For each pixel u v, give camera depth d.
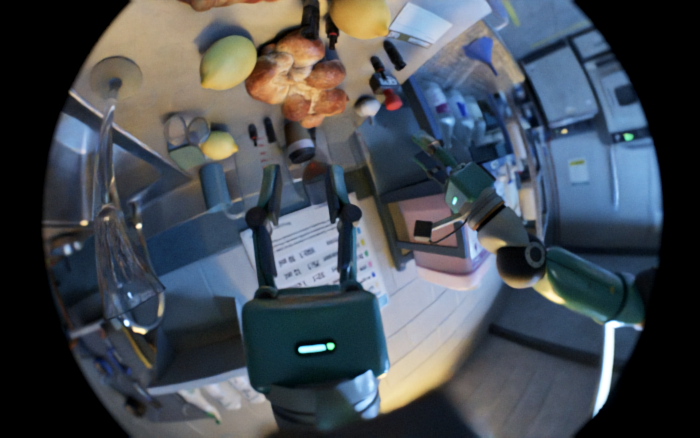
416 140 0.247
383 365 0.063
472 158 1.023
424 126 0.363
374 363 0.063
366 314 0.075
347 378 0.057
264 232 0.097
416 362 0.807
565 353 0.476
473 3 0.087
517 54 0.854
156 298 0.331
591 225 1.031
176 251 0.388
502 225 0.153
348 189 0.654
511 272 0.142
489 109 0.879
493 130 0.824
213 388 0.279
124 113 0.078
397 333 0.740
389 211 0.672
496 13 0.171
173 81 0.103
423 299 0.813
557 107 0.830
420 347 0.815
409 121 0.746
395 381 0.741
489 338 1.223
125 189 0.215
